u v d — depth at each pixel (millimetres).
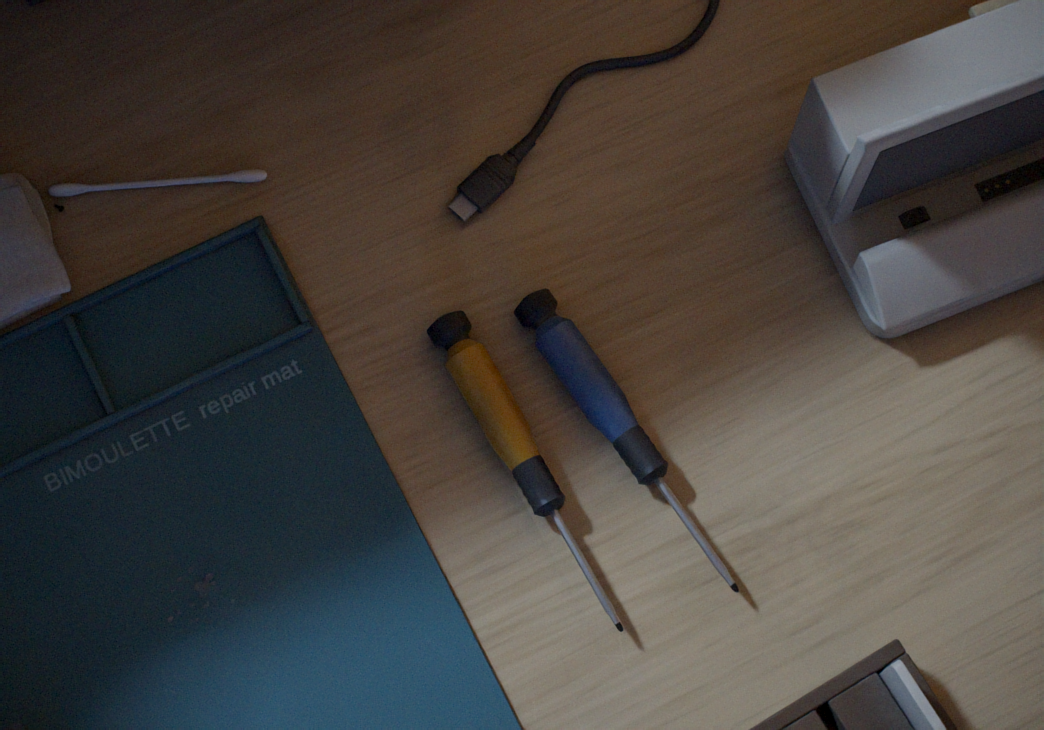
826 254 706
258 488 677
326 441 682
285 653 662
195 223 706
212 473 679
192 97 720
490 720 656
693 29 730
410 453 684
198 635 663
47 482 677
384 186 711
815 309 700
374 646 663
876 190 678
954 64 663
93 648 661
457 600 670
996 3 674
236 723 655
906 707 640
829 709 648
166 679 659
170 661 660
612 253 705
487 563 673
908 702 635
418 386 690
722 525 678
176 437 682
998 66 663
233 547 672
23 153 713
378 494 677
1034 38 666
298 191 710
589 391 676
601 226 708
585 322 698
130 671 659
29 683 658
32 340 691
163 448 681
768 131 719
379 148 715
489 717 657
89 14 729
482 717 657
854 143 654
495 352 694
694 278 703
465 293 700
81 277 700
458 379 680
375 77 723
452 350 682
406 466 682
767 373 693
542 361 694
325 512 675
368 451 682
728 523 678
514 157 709
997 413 691
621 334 697
